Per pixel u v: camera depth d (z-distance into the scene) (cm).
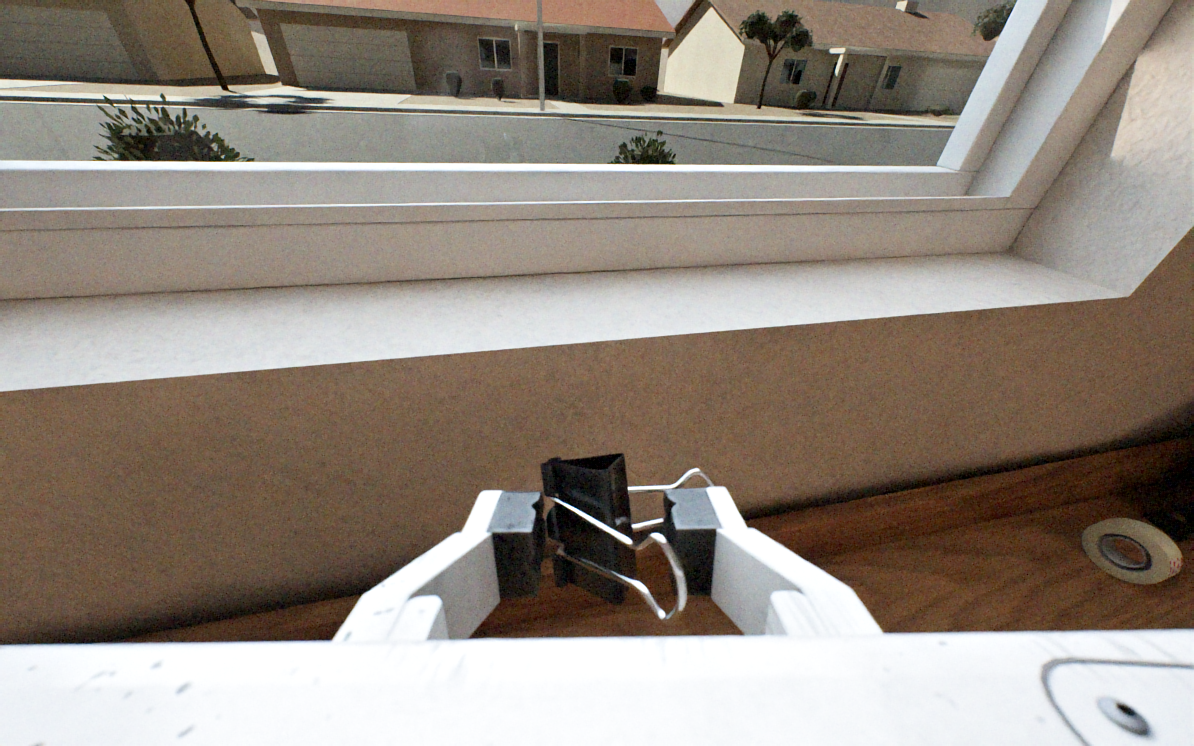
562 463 10.6
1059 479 40.7
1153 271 29.1
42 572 23.1
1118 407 41.0
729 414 28.2
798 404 29.2
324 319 22.6
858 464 36.2
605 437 26.8
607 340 22.2
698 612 35.0
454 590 7.7
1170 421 46.0
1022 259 35.8
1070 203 32.8
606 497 9.3
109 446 19.4
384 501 25.8
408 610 6.5
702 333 23.4
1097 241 31.6
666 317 24.5
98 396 17.9
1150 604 37.3
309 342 20.7
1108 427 43.3
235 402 19.5
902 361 28.9
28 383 17.4
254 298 24.1
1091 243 31.9
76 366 18.4
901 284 30.2
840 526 35.9
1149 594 38.0
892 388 30.6
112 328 20.9
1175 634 5.1
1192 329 35.1
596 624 33.9
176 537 23.8
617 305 25.5
